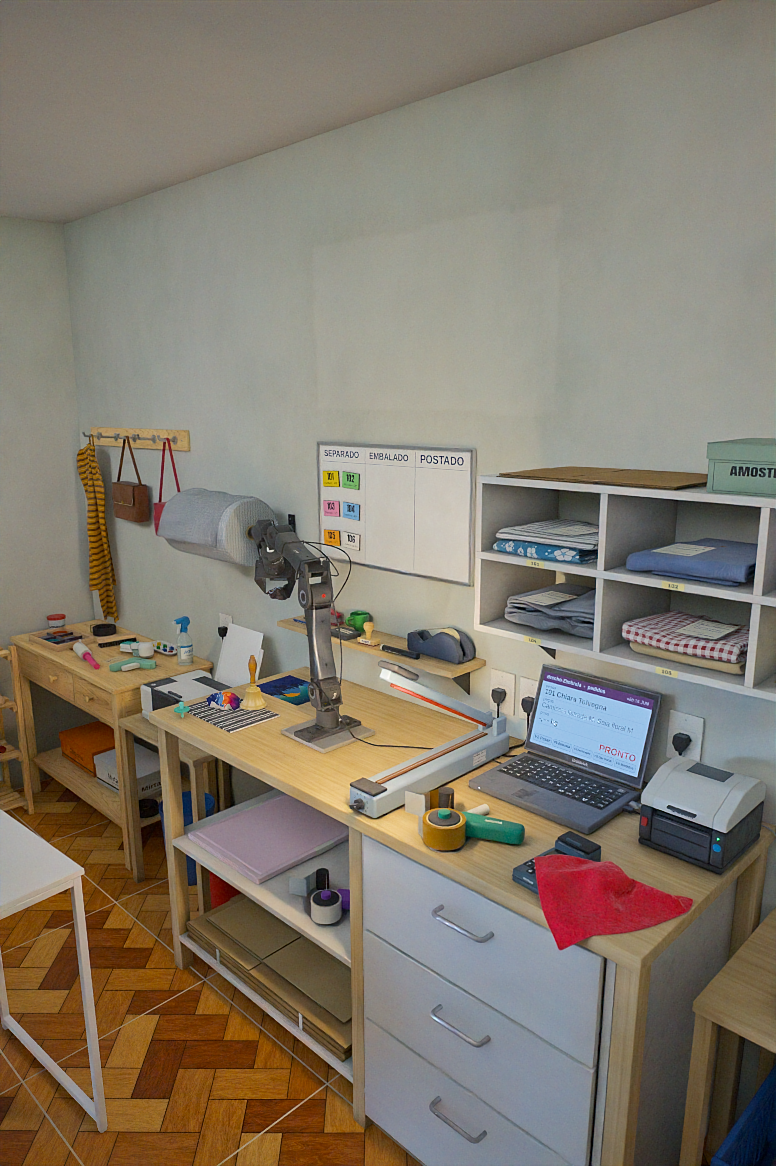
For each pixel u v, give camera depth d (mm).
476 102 2041
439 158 2149
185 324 3094
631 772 1922
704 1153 1970
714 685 1517
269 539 2402
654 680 1950
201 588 3305
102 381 3617
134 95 2106
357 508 2559
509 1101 1644
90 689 3196
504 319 2087
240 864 2370
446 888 1676
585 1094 1499
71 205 3293
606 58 1788
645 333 1829
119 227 3320
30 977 2605
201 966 2659
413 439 2372
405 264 2289
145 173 2843
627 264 1833
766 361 1657
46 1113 2096
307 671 2834
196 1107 2118
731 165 1643
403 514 2430
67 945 2762
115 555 3786
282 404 2764
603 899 1495
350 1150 1993
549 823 1809
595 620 1676
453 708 2010
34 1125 2060
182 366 3152
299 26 1722
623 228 1826
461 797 1931
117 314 3437
